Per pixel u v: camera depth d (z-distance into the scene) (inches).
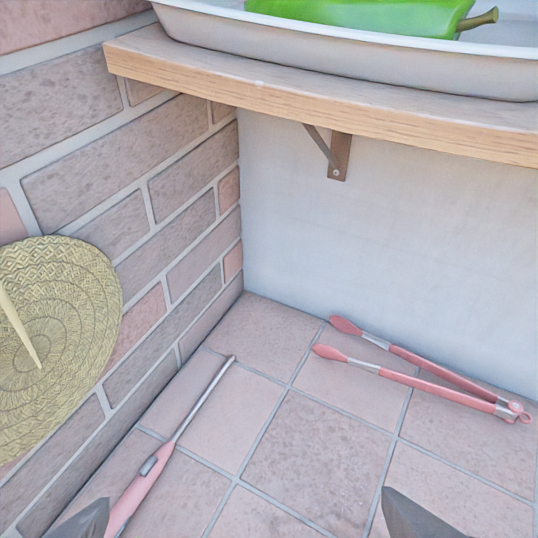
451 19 11.63
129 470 22.11
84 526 4.34
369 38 10.85
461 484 21.98
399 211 22.31
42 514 20.06
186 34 13.52
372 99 11.23
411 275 24.24
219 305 28.58
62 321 16.18
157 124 18.06
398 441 23.33
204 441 23.11
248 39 12.65
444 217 21.45
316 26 11.29
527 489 22.01
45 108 13.76
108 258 17.98
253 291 31.23
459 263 22.53
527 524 20.97
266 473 22.00
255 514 20.74
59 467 19.82
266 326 28.72
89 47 14.55
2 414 15.38
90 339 17.78
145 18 16.24
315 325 28.85
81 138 15.27
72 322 16.62
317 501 21.17
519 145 10.12
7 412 15.52
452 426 24.04
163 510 20.86
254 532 20.25
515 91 10.63
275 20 11.65
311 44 11.89
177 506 20.97
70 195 15.40
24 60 12.99
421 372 26.40
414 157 20.42
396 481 21.92
